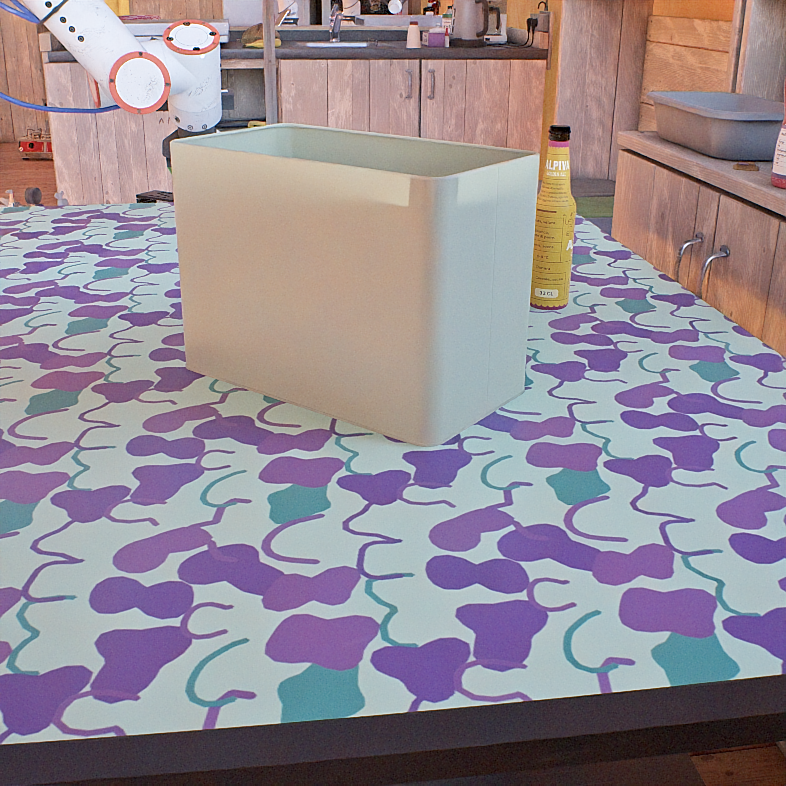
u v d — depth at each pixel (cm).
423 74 411.2
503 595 65.3
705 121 165.3
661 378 101.8
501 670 58.1
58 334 113.0
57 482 79.4
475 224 82.4
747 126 160.4
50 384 98.8
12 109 760.4
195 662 58.5
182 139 95.9
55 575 66.9
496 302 88.8
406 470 82.0
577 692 56.2
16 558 68.8
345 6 606.7
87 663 58.2
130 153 406.8
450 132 422.5
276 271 90.4
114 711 54.3
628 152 194.9
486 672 57.9
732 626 62.1
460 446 86.4
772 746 159.8
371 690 56.3
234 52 397.2
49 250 148.7
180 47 132.2
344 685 56.7
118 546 70.5
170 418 91.4
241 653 59.3
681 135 176.5
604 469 82.5
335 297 86.9
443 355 83.4
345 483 79.8
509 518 74.8
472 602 64.5
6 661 58.2
